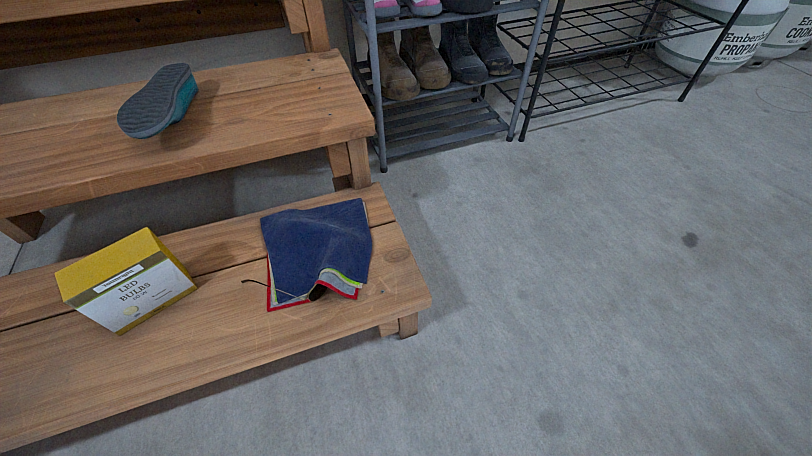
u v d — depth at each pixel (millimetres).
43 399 493
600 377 660
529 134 1143
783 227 881
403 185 1000
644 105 1240
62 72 899
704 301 756
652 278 794
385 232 675
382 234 672
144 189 1006
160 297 560
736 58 1194
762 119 1176
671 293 769
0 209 520
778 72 1373
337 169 697
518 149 1095
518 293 775
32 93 910
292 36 1018
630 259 827
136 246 518
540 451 586
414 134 1078
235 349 534
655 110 1219
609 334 712
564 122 1183
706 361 675
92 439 608
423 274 810
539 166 1043
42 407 486
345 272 585
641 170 1024
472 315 744
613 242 860
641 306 751
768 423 607
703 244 852
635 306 751
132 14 832
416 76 911
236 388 658
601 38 1399
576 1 1243
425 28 917
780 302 751
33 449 600
